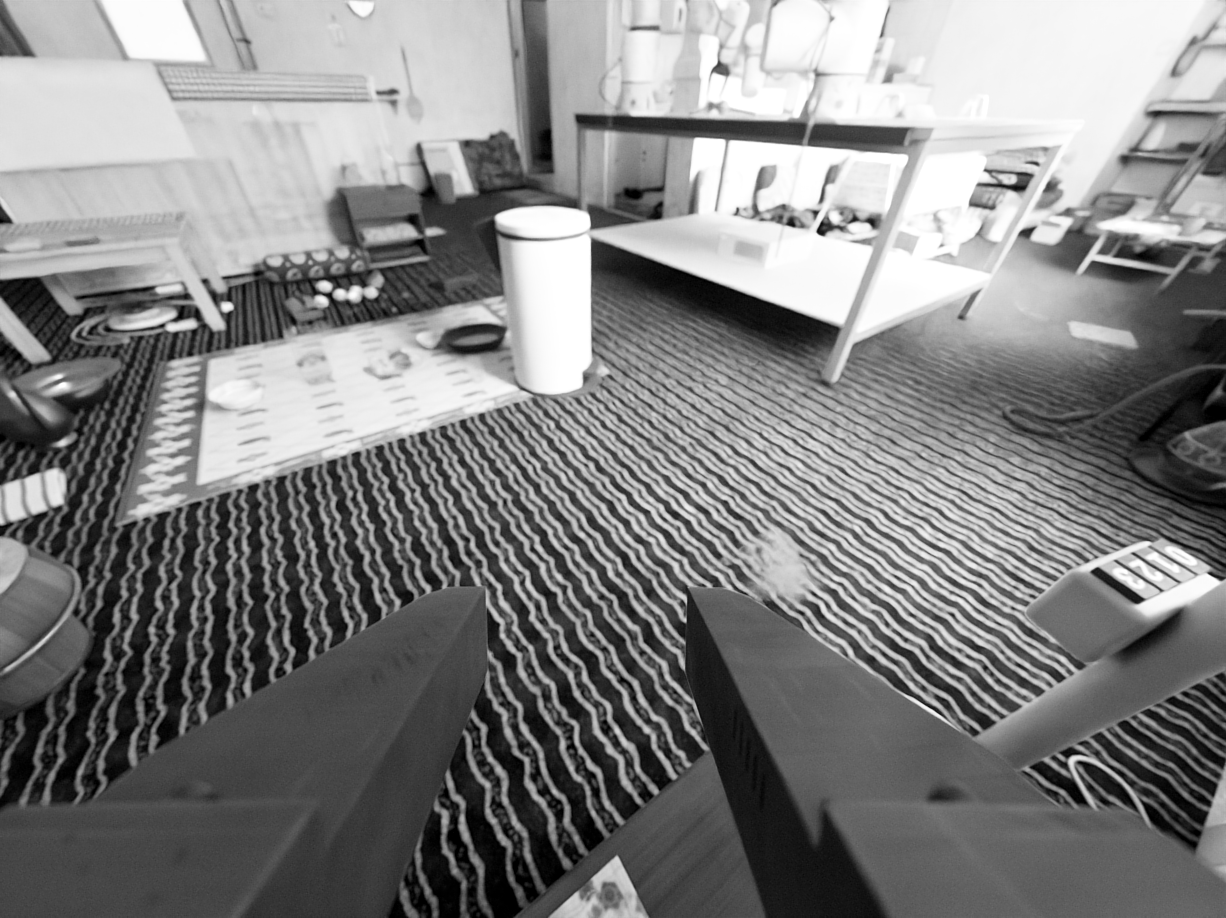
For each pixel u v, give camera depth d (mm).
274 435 1468
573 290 1456
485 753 758
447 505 1222
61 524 1157
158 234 1909
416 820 74
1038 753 471
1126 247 3531
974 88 4313
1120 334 2164
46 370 1621
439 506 1219
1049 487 1298
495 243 1457
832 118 1433
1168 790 724
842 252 2466
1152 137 3833
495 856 655
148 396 1657
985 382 1789
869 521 1187
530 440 1459
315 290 2591
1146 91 3508
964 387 1756
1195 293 2667
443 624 99
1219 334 1969
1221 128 3634
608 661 884
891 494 1270
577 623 948
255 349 1972
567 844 666
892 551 1108
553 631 934
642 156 5164
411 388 1715
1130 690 383
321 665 84
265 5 3910
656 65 2131
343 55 4361
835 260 2339
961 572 1059
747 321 2271
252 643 908
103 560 1068
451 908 612
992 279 2853
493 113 5308
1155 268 2665
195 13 3749
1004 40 4044
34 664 791
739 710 76
